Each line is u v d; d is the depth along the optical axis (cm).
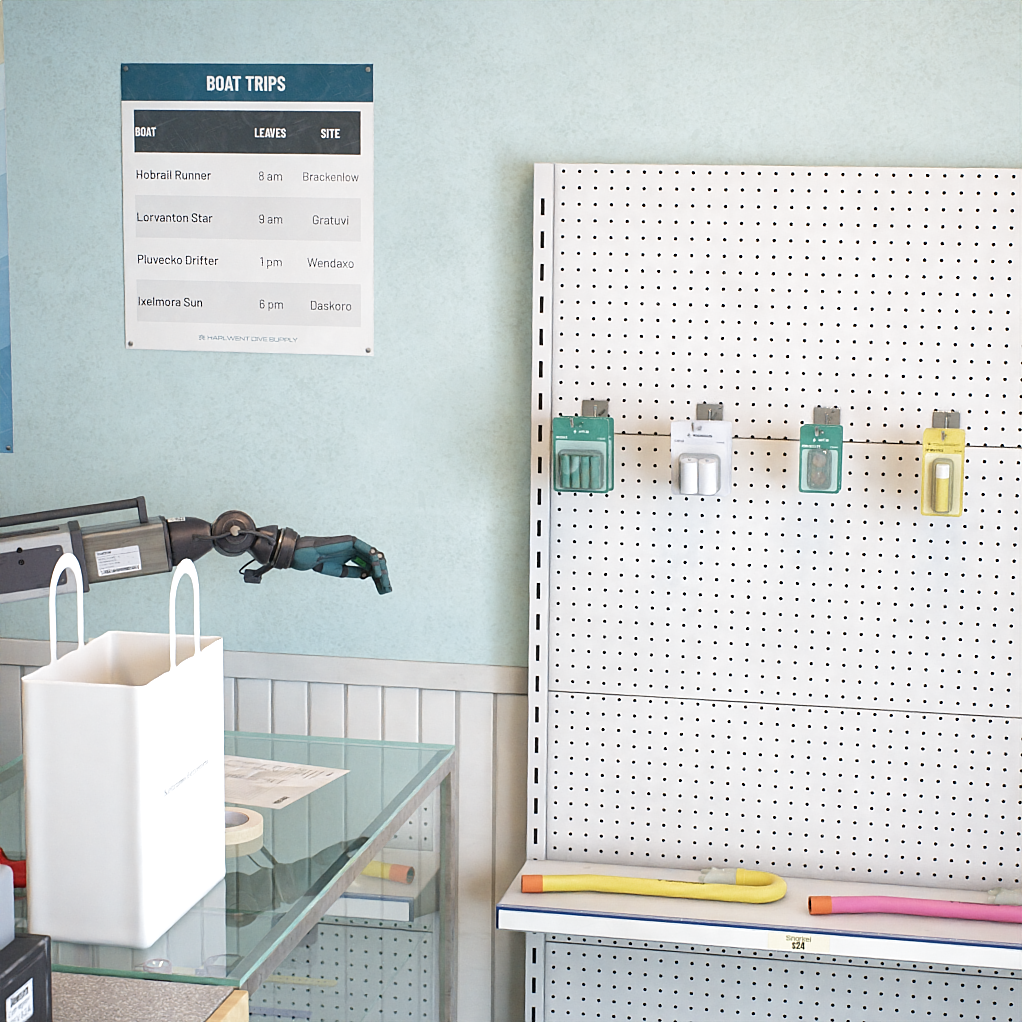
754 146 353.5
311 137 367.1
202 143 370.9
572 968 374.0
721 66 352.7
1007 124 345.5
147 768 251.9
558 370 359.6
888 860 360.7
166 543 345.3
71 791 253.6
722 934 341.4
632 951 371.5
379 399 371.6
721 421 347.5
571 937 373.2
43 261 379.7
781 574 357.3
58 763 253.4
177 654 276.9
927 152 348.4
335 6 363.4
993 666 352.8
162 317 376.7
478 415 368.7
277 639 381.4
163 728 256.6
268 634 381.6
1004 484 348.4
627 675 364.7
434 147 363.6
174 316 376.3
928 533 351.8
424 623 375.8
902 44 346.8
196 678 266.6
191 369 377.3
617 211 354.0
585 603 364.3
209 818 273.2
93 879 254.7
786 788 362.3
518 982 381.9
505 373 366.8
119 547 344.1
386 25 362.2
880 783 359.1
